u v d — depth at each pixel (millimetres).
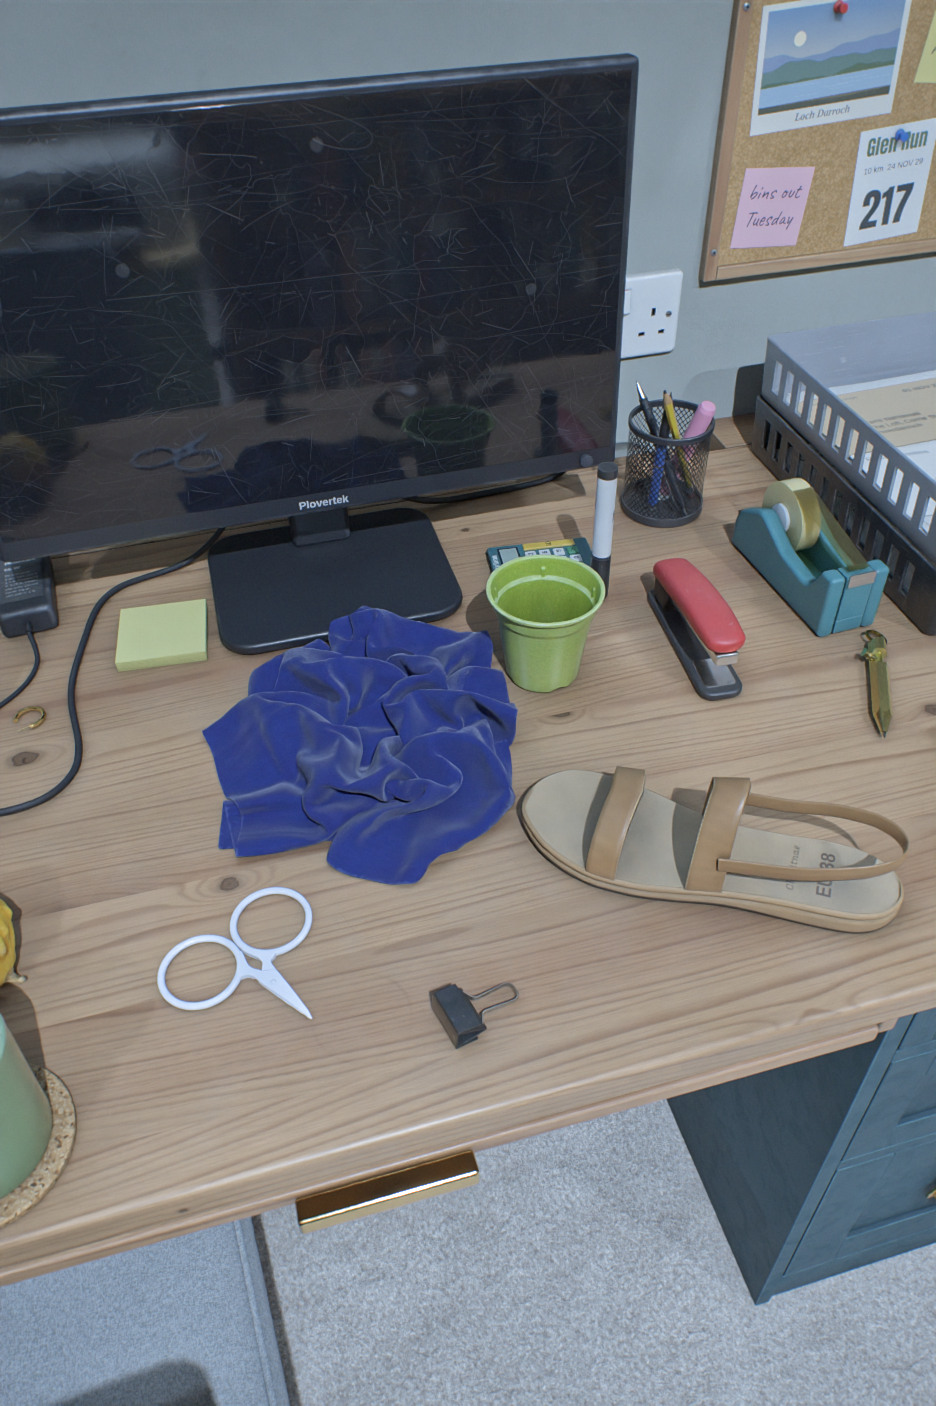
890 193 1071
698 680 864
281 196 748
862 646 903
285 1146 594
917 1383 1137
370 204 767
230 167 728
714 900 701
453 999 641
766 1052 655
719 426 1190
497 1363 1158
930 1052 835
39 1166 582
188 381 811
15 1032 650
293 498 897
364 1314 1197
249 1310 795
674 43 932
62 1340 776
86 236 730
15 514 840
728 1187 1204
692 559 1002
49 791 787
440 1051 635
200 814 778
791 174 1030
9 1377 760
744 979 667
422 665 838
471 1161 689
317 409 853
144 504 864
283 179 741
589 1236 1254
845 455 971
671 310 1092
